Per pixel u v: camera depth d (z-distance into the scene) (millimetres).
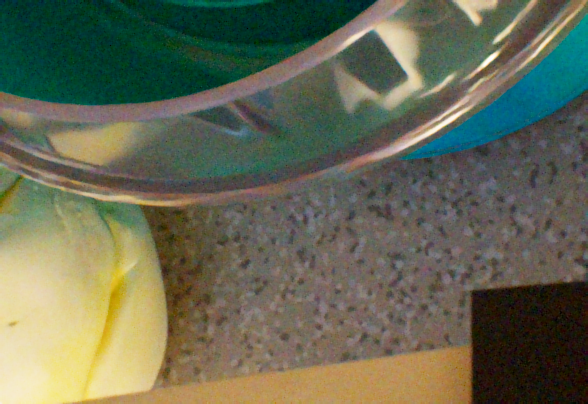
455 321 496
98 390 473
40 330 459
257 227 526
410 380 53
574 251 482
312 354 515
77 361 464
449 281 497
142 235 492
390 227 506
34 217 467
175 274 537
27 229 464
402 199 505
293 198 521
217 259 531
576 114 484
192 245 535
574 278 481
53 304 460
